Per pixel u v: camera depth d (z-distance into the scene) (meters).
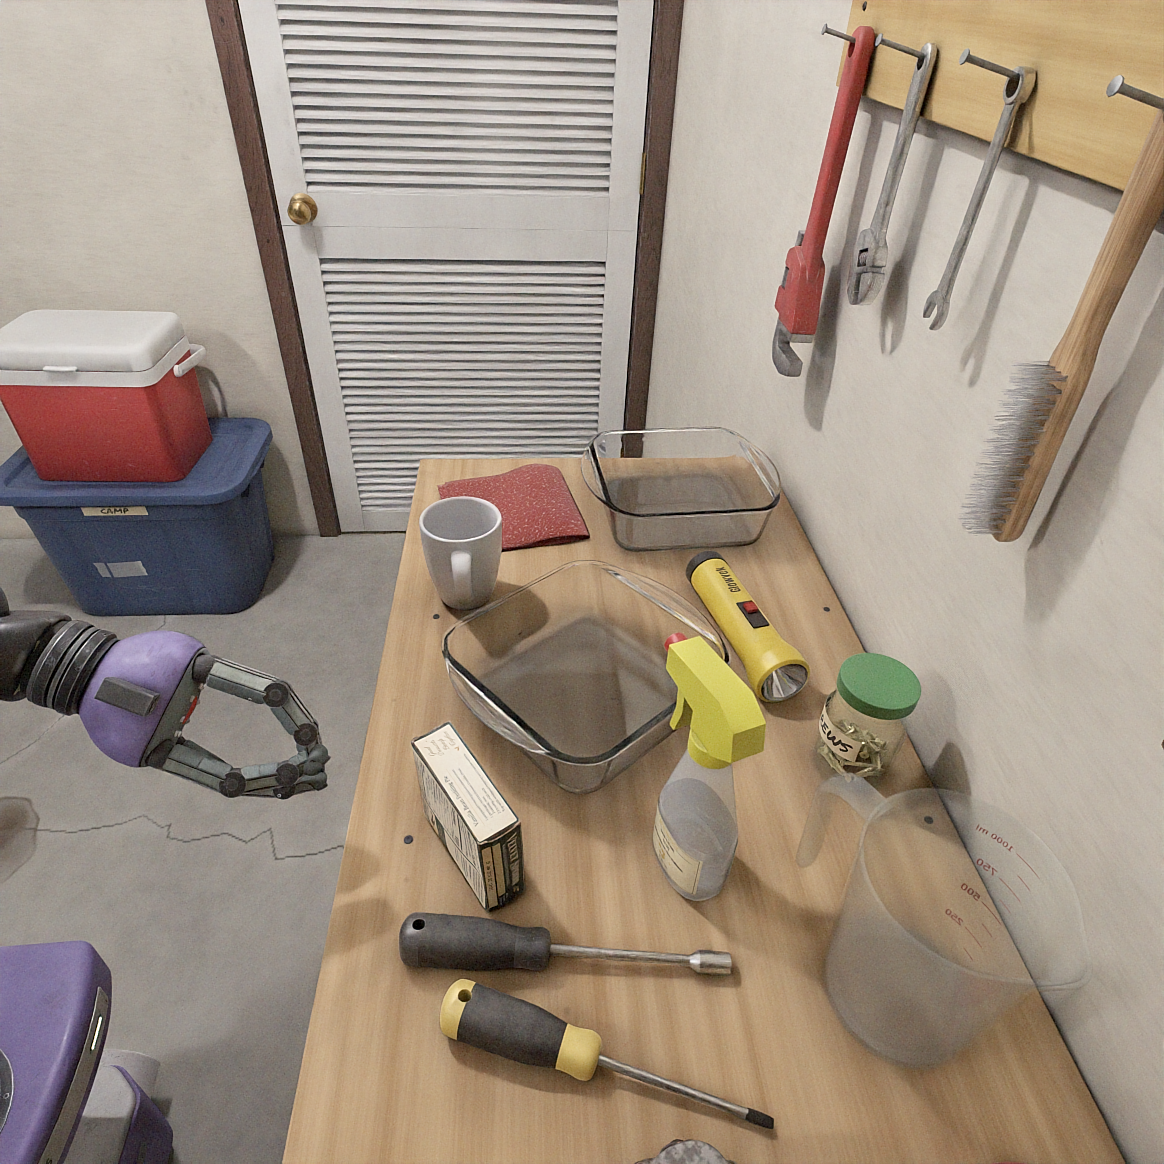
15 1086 0.758
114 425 1.803
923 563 0.693
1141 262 0.444
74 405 1.768
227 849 1.574
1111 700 0.472
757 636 0.749
